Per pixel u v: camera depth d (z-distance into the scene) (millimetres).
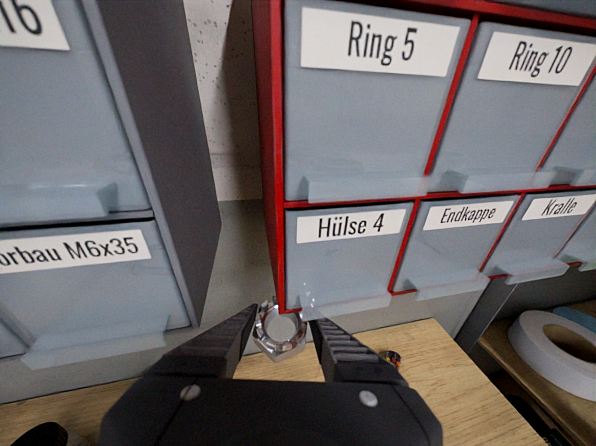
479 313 466
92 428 286
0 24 58
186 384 72
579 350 435
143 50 86
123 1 74
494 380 723
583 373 368
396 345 398
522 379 405
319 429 58
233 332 129
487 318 450
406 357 379
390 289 156
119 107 72
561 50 95
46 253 89
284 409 64
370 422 62
